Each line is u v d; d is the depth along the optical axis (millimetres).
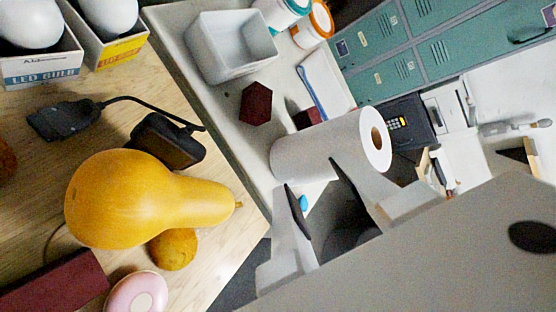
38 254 285
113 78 371
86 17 308
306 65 735
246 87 554
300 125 664
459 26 1272
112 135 355
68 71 310
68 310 256
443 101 1545
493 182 57
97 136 343
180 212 318
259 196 559
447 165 1853
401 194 75
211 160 457
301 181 555
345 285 56
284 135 635
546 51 1484
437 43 1351
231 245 451
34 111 306
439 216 57
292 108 679
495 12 1186
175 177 325
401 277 51
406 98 1651
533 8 1127
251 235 485
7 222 275
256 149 563
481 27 1234
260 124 561
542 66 1522
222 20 509
